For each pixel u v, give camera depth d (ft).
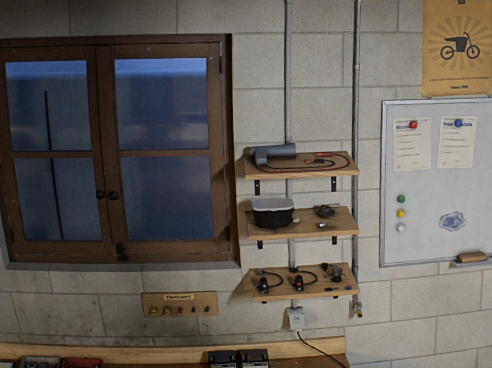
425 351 9.190
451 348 9.327
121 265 7.679
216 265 8.058
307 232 7.460
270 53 7.704
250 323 8.222
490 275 9.298
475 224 8.998
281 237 7.350
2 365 6.830
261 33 7.624
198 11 7.322
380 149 8.392
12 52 6.781
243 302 8.139
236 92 7.648
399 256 8.707
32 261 7.264
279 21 7.670
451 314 9.210
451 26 8.401
